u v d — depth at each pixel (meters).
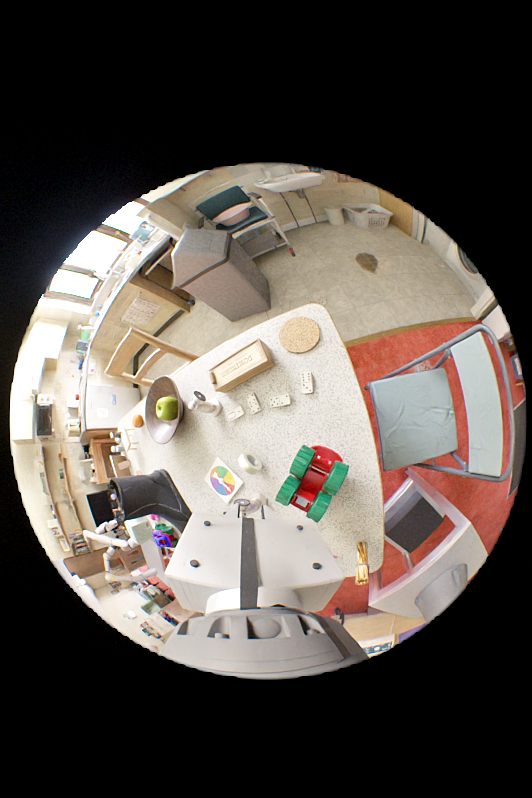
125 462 0.722
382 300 0.870
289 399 0.392
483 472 0.196
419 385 0.478
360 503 0.335
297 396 0.393
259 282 1.016
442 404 0.435
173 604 1.939
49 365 0.809
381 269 0.825
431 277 0.619
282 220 0.966
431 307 0.696
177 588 0.065
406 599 0.217
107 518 1.273
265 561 0.094
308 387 0.374
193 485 0.530
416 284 0.714
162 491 0.511
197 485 0.522
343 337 1.010
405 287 0.767
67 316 0.829
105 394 1.423
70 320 0.929
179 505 0.526
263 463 0.428
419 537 0.586
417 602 0.172
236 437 0.457
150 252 0.645
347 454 0.350
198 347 1.501
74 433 1.107
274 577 0.080
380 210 0.472
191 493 0.536
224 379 0.421
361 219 0.649
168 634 0.915
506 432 0.372
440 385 0.436
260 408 0.421
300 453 0.296
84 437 1.275
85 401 1.195
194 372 0.520
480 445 0.221
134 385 1.920
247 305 1.115
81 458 1.308
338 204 0.635
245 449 0.447
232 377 0.412
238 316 1.254
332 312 1.028
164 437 0.517
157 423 0.554
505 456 0.361
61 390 1.099
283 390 0.406
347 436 0.351
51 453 0.855
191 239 0.524
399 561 0.792
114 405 1.527
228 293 0.949
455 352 0.276
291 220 0.968
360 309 0.946
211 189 0.383
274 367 0.414
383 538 0.304
